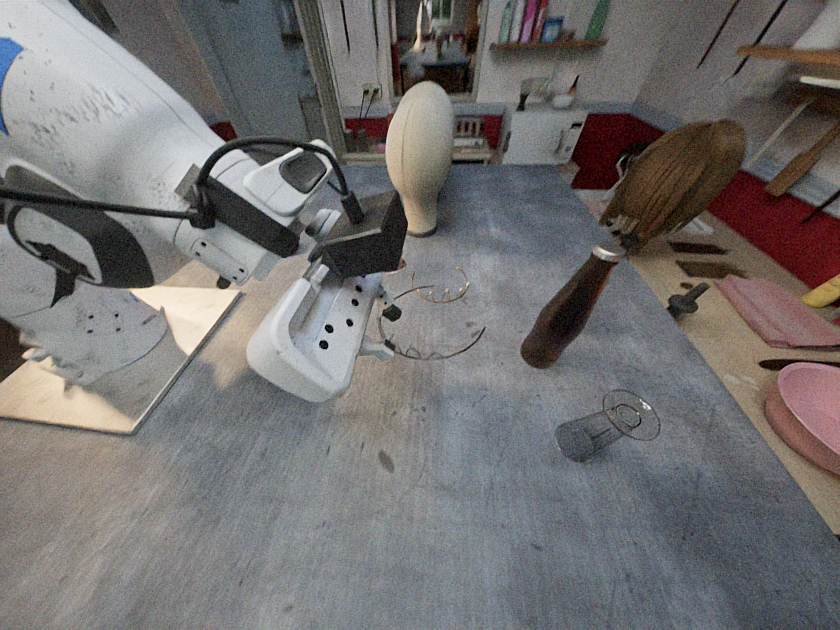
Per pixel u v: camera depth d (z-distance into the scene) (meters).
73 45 0.117
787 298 0.646
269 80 2.348
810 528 0.266
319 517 0.297
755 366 0.560
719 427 0.340
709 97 1.052
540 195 0.831
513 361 0.425
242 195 0.157
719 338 0.615
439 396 0.390
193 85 1.651
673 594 0.241
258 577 0.264
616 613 0.236
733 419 0.346
